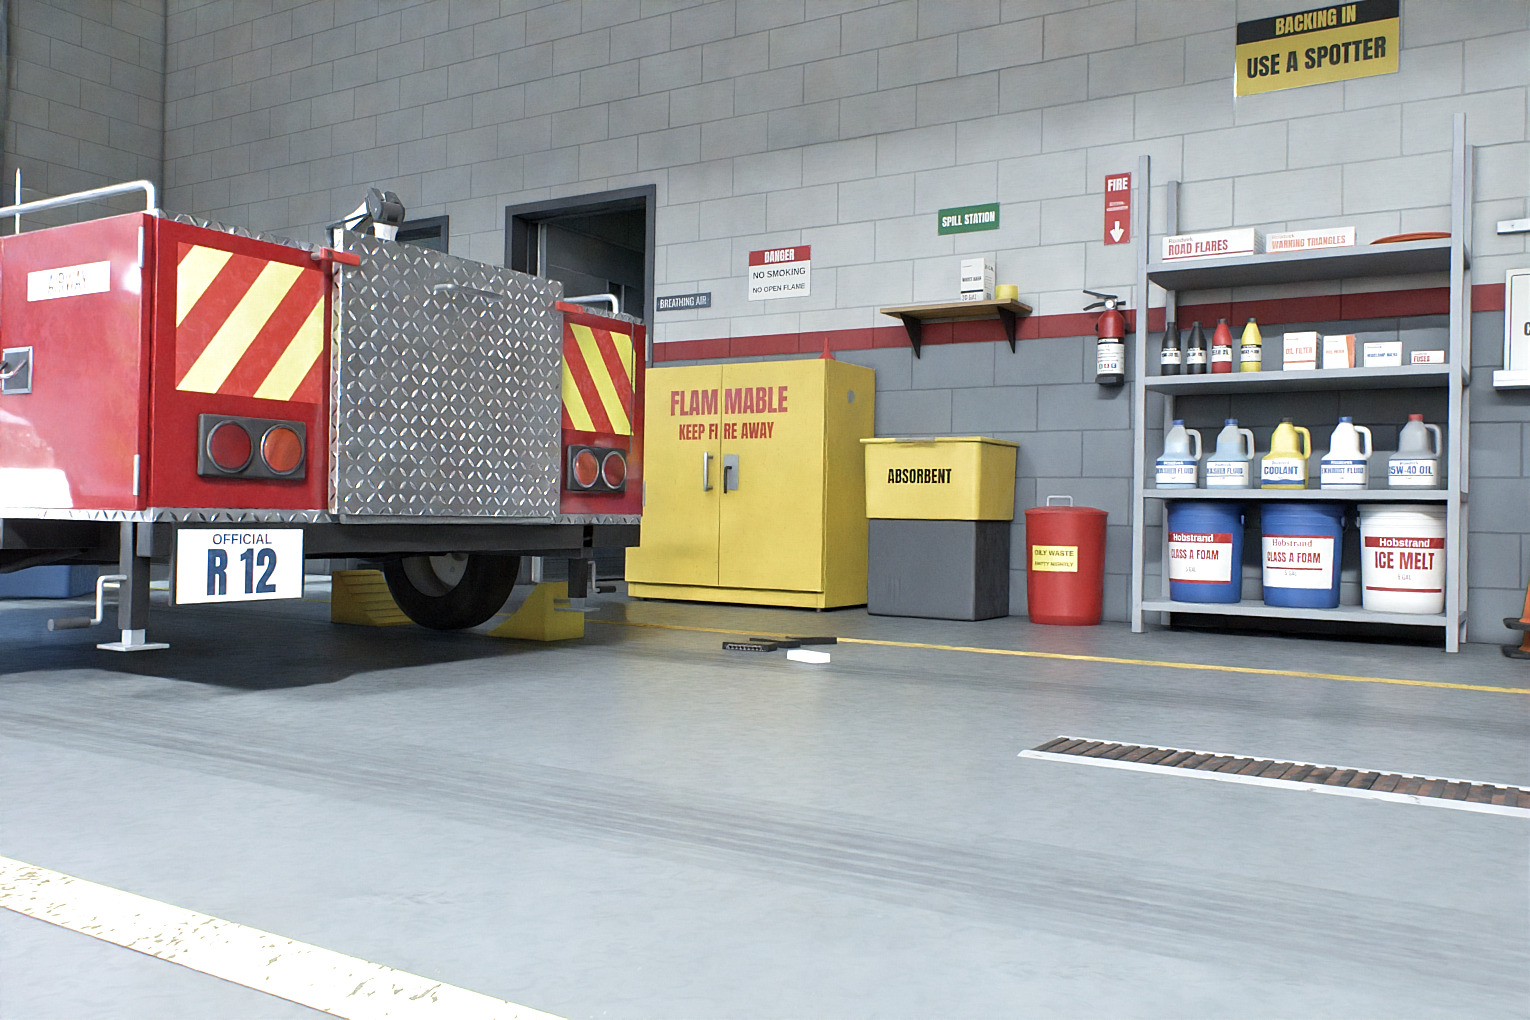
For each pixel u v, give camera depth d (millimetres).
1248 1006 1129
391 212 4212
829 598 5666
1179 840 1712
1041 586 5205
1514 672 3778
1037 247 5620
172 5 8989
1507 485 4665
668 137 6693
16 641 3915
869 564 5514
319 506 2907
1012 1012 1105
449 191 7530
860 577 5914
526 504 3429
